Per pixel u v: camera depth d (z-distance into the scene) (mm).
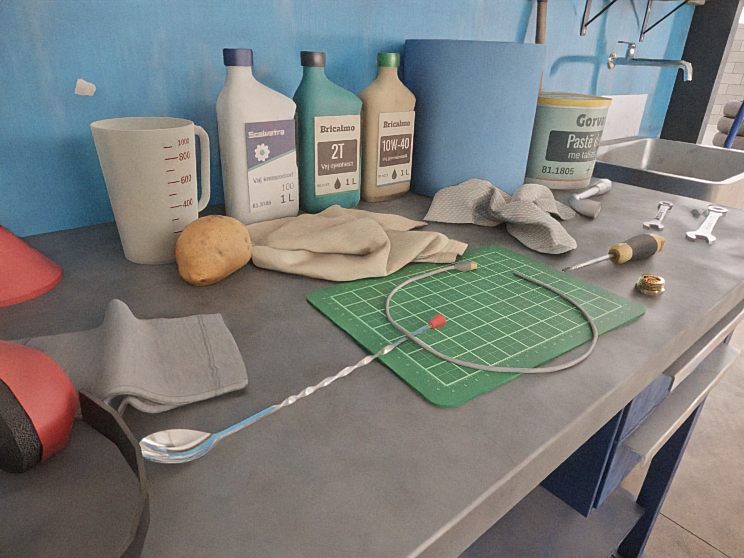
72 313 470
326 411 357
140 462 265
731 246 717
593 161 992
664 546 1248
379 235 575
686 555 1227
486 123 820
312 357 419
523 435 342
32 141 618
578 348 448
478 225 758
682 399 738
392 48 932
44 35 589
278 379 389
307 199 765
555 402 376
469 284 557
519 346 442
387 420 351
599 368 420
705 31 1716
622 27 1449
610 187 961
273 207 703
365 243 577
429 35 979
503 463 318
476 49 773
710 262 655
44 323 451
